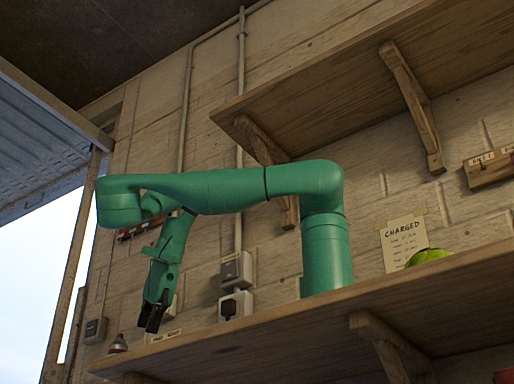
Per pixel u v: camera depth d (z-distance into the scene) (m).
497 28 1.233
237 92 1.907
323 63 1.309
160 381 1.187
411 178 1.332
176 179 1.141
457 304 0.896
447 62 1.309
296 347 1.040
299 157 1.584
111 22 2.177
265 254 1.484
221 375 1.163
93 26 2.191
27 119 2.268
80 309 1.889
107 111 2.409
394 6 1.656
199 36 2.232
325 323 0.953
